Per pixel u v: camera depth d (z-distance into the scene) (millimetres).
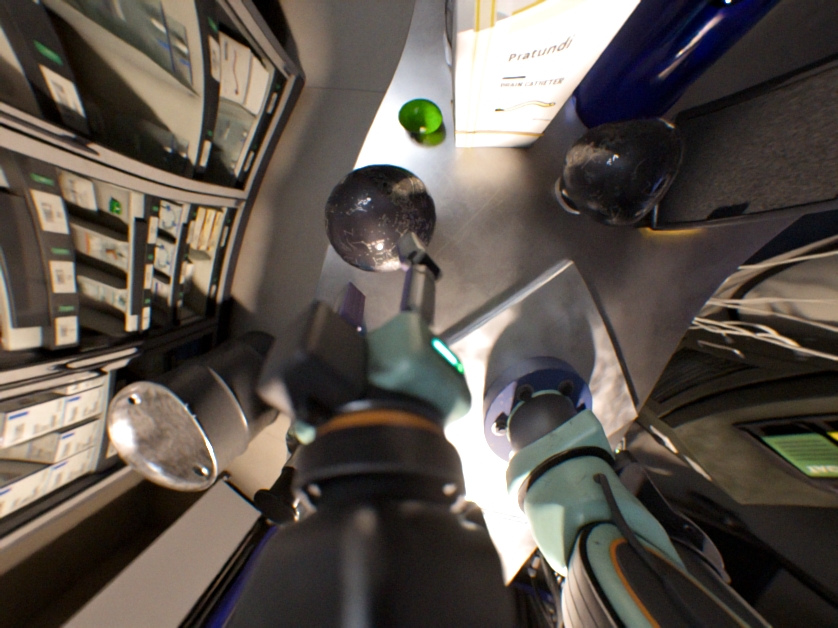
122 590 1242
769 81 262
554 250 381
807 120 267
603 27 150
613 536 154
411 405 73
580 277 368
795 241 1008
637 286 368
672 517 222
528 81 184
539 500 211
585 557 147
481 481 460
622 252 362
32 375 678
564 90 194
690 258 345
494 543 55
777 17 296
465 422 437
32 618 1873
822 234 1002
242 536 1543
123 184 650
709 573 202
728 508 1307
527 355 402
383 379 76
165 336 950
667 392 940
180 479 860
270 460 1673
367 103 1132
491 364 412
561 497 190
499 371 413
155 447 840
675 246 344
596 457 218
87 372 747
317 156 1221
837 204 277
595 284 381
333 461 55
